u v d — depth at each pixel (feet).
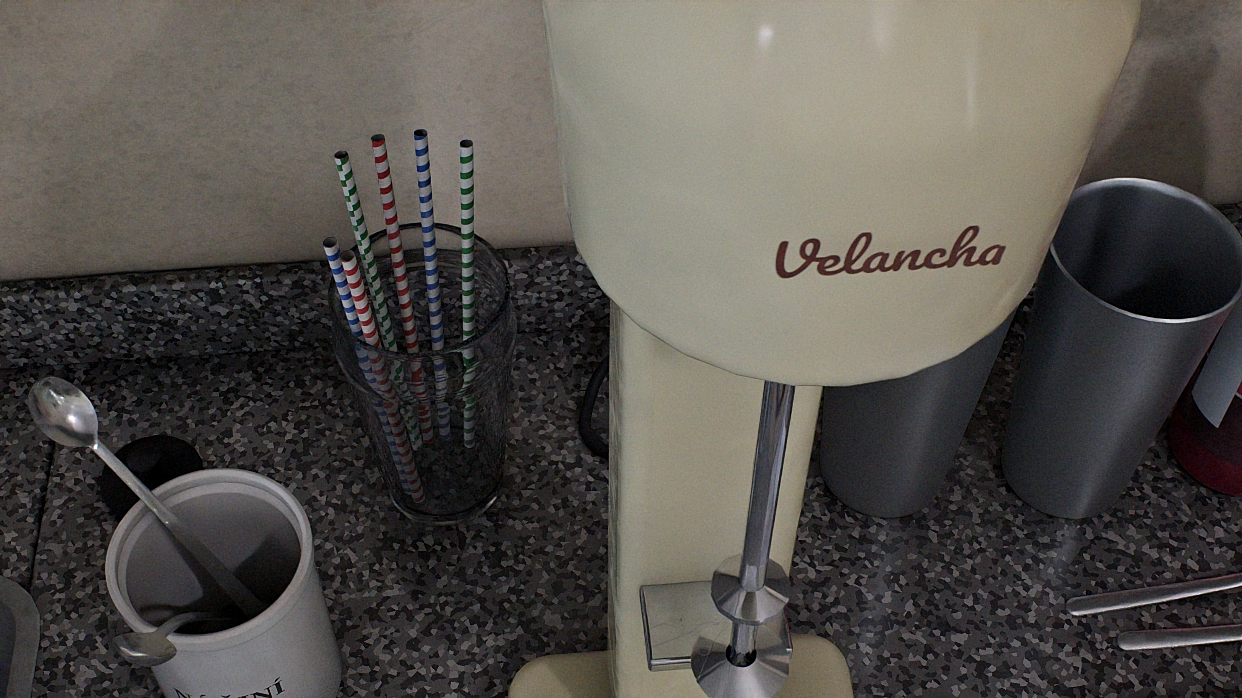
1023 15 0.781
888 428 2.356
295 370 2.774
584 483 2.617
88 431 2.078
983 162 0.816
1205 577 2.501
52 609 2.443
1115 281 2.451
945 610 2.459
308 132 2.466
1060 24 0.797
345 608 2.452
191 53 2.321
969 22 0.770
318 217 2.614
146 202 2.547
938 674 2.383
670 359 1.484
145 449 2.545
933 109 0.787
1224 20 2.470
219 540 2.280
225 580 2.211
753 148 0.807
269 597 2.415
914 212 0.836
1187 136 2.668
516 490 2.606
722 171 0.831
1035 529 2.562
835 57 0.773
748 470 1.641
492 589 2.478
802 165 0.808
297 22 2.298
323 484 2.610
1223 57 2.532
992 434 2.692
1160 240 2.363
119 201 2.539
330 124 2.458
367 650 2.402
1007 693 2.362
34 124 2.395
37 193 2.506
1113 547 2.539
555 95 0.952
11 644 2.589
